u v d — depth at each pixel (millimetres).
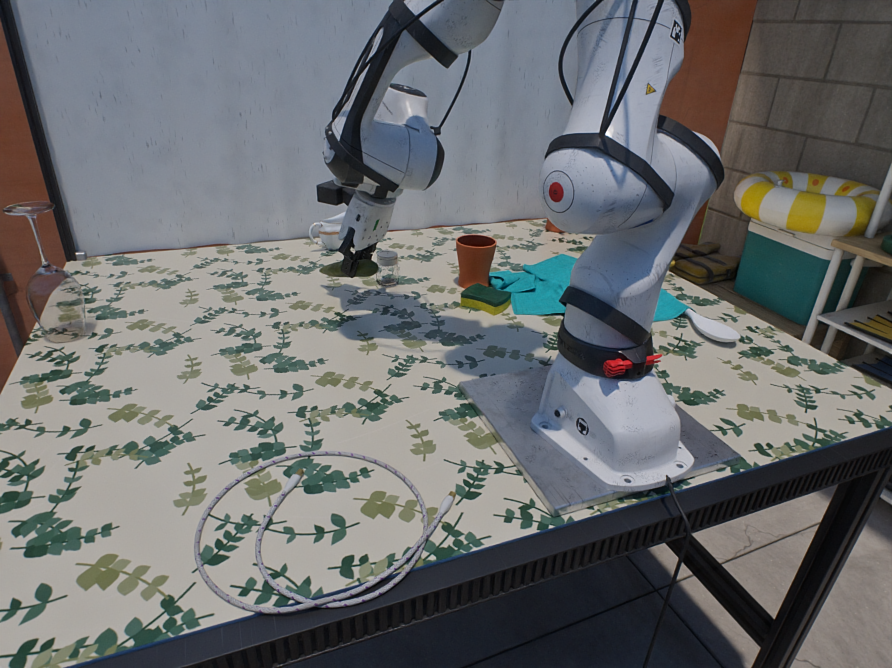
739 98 2510
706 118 2526
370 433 790
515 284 1255
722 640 1416
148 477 697
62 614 531
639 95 581
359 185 983
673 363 993
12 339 1779
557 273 1344
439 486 703
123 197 1319
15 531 615
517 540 638
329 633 549
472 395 855
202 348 978
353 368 939
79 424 782
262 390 873
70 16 1137
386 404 853
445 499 670
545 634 1421
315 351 984
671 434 705
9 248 1708
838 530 1006
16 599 542
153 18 1185
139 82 1224
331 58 1334
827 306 2040
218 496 667
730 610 1276
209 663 507
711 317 1165
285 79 1330
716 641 1413
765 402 895
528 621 1446
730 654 1383
